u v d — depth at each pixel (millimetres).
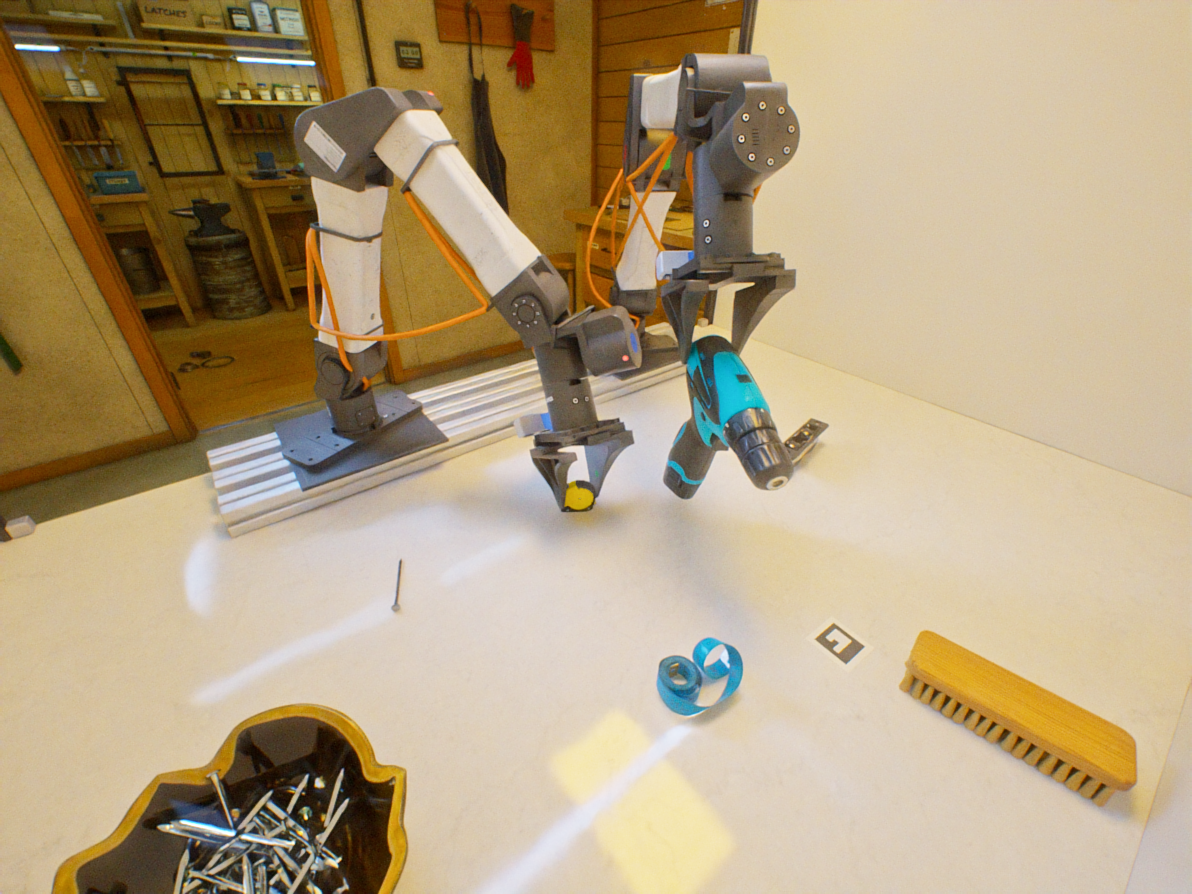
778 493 700
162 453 2228
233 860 317
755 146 399
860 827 369
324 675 468
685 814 376
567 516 657
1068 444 787
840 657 486
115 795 384
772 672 473
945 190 809
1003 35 701
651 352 995
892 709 444
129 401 2128
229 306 3662
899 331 931
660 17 2361
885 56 815
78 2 2949
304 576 569
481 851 356
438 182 508
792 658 485
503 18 2366
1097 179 673
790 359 1093
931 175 817
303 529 633
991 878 344
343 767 362
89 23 2895
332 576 569
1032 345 783
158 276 3679
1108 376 726
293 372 2944
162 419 2226
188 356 3132
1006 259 775
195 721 431
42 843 358
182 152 3483
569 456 555
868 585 562
